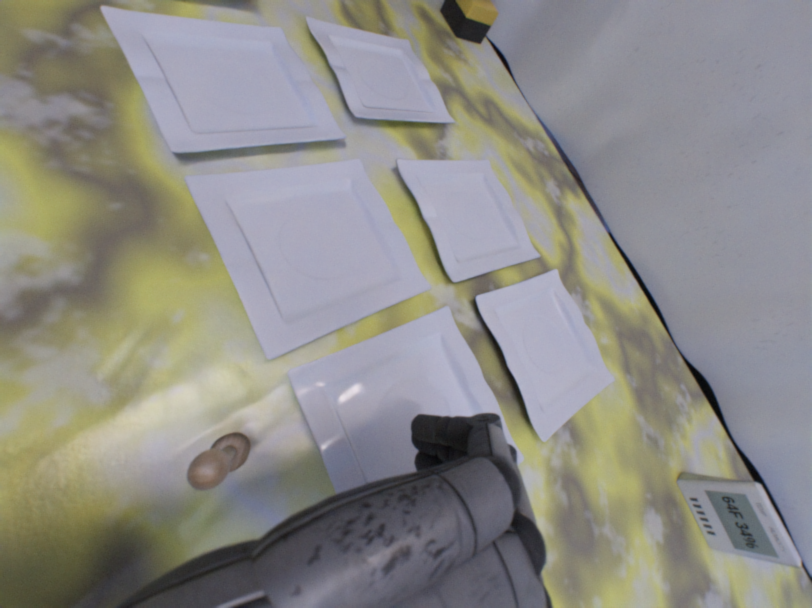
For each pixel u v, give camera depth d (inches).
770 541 11.86
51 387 6.25
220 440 6.43
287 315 8.65
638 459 13.61
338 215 10.70
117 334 7.06
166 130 8.77
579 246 17.94
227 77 10.71
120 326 7.14
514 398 11.67
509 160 17.88
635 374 15.86
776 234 14.67
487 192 15.19
